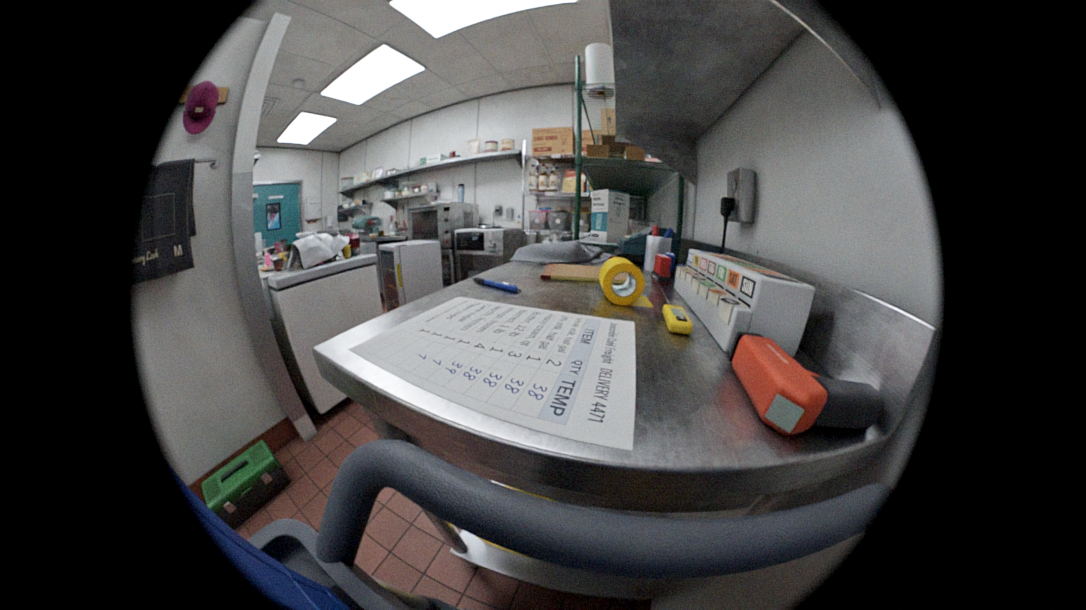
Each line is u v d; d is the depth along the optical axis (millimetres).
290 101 1294
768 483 81
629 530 60
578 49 1505
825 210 163
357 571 59
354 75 1383
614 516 69
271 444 616
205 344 372
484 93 2401
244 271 536
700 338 251
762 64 182
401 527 560
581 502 206
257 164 1889
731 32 151
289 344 813
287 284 766
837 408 73
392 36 1055
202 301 366
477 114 2560
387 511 609
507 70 1906
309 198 3021
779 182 262
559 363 211
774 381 110
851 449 53
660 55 275
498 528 65
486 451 134
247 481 321
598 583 320
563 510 72
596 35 1271
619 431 132
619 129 697
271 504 373
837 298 136
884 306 68
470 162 2728
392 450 91
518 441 127
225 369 459
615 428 135
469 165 2789
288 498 452
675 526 57
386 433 238
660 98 438
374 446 93
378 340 230
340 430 943
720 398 149
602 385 179
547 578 345
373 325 266
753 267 251
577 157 916
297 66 866
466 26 1132
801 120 163
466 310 330
